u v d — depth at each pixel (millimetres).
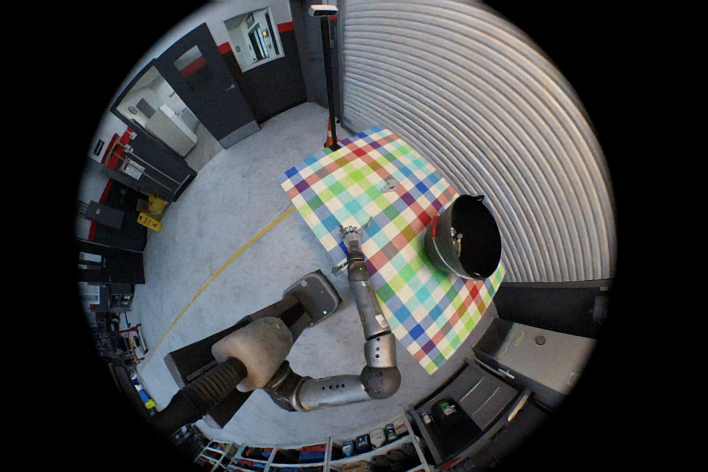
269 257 1310
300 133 1734
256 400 849
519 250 595
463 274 347
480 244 437
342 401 159
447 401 680
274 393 180
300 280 1027
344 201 614
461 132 616
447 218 372
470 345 1022
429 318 491
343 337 1133
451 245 345
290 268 1286
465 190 896
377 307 305
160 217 1435
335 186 632
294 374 254
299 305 934
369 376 177
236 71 749
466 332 458
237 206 1455
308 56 1052
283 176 653
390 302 514
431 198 621
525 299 632
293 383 224
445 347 449
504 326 865
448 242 362
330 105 421
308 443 600
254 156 1653
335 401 161
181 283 1197
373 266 549
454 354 1016
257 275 1266
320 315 963
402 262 551
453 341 453
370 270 545
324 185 634
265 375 190
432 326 481
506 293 894
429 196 623
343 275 1272
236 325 351
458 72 300
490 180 629
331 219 594
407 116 885
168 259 1276
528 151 270
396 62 509
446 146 799
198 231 1387
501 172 519
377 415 838
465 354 997
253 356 204
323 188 630
